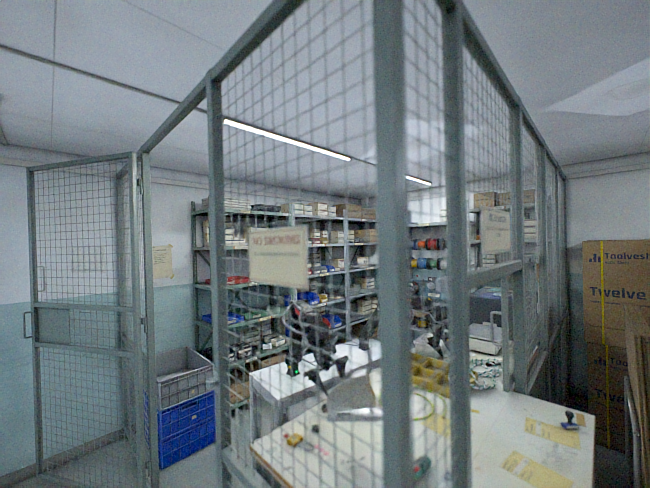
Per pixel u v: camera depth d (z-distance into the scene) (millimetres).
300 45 1015
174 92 1302
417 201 3916
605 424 2076
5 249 1867
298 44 1009
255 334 2991
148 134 1776
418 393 1222
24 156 1934
